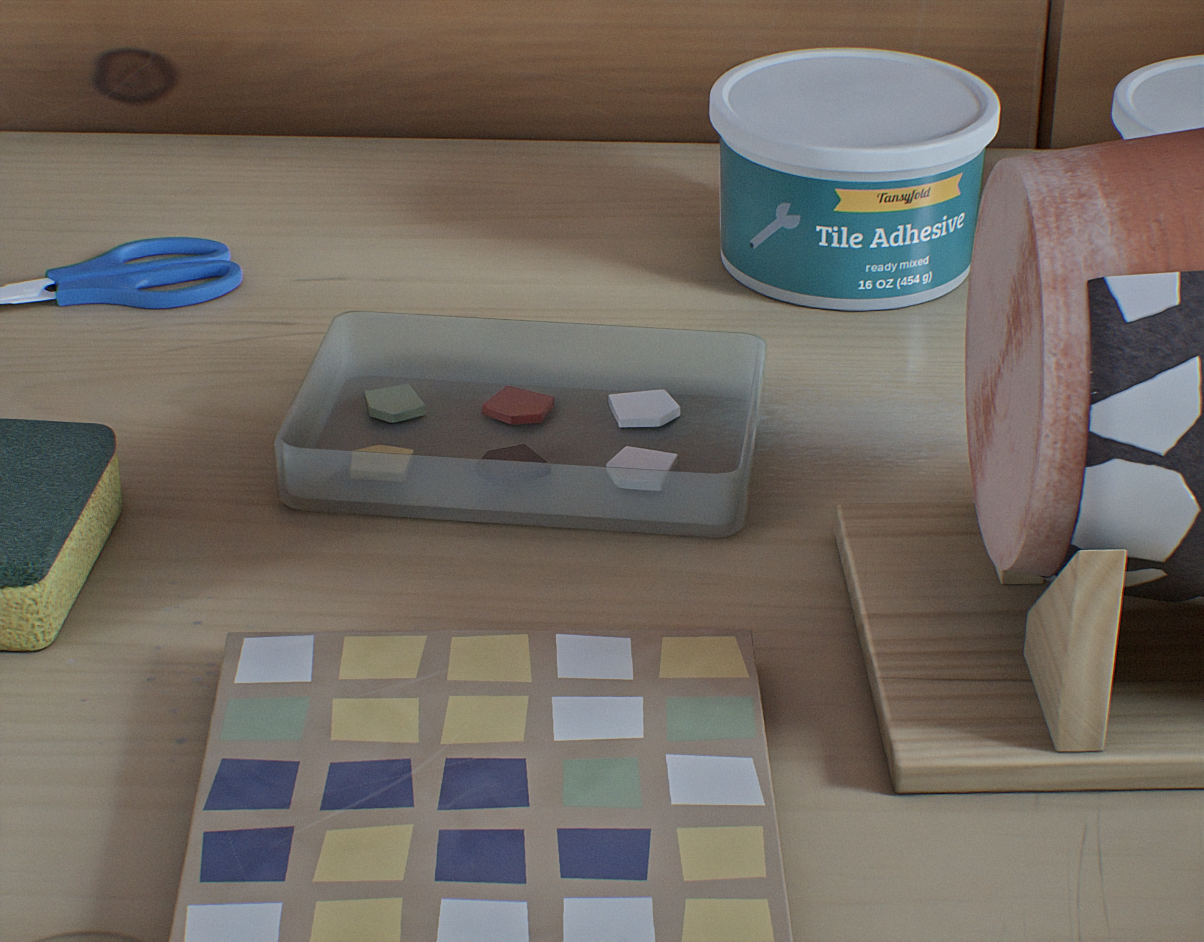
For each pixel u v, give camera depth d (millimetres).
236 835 716
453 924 683
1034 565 757
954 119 1031
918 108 1041
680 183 1151
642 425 944
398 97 1194
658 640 802
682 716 766
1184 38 1168
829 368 995
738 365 997
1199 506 721
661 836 716
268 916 685
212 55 1188
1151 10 1162
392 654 795
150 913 708
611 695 776
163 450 936
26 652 820
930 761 752
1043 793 758
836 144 1003
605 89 1189
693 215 1121
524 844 713
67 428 882
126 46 1187
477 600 849
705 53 1179
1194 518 724
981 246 806
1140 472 718
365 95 1194
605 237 1100
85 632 831
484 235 1101
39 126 1207
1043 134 1195
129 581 858
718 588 856
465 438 945
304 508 900
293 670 787
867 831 742
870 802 754
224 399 970
